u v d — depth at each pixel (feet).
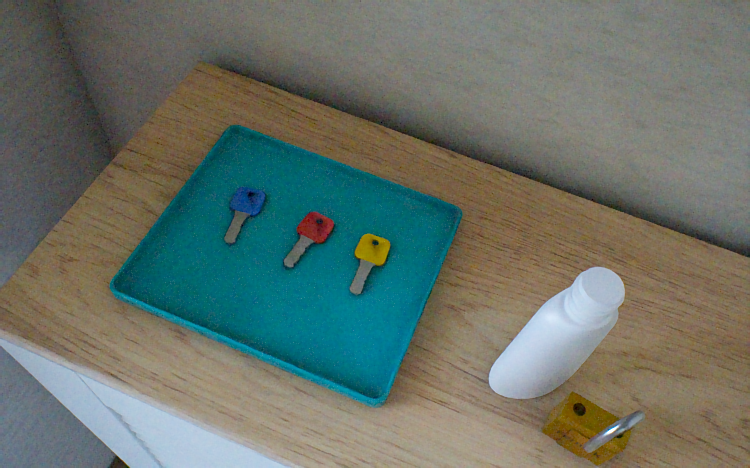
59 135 2.231
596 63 1.412
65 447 3.128
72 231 1.482
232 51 1.833
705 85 1.354
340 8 1.562
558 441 1.300
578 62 1.427
